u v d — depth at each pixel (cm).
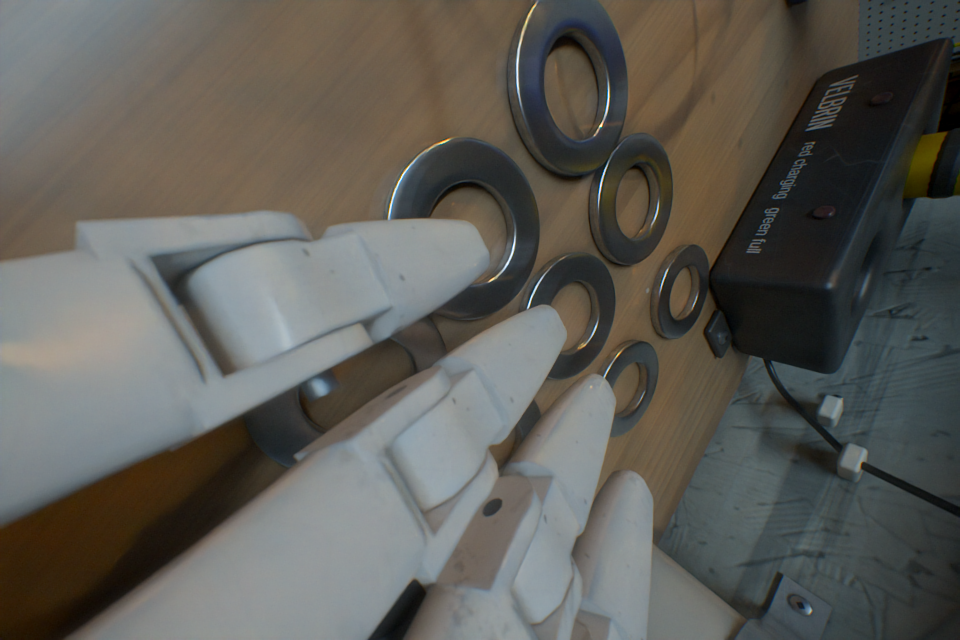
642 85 10.6
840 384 19.4
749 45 13.7
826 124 16.1
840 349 15.6
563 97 9.0
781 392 19.8
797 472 18.6
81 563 5.6
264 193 5.8
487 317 9.2
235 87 5.3
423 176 6.9
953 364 17.1
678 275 14.6
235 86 5.3
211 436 6.2
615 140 9.8
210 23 5.0
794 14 15.2
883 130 14.2
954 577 13.9
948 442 15.8
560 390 11.7
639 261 11.9
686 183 13.3
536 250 9.1
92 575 5.7
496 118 8.0
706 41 12.0
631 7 9.6
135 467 5.7
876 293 20.6
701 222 14.7
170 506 6.1
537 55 7.7
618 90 9.4
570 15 8.0
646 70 10.6
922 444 16.3
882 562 15.2
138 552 6.0
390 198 6.7
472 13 7.1
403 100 6.8
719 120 13.6
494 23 7.5
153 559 6.1
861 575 15.4
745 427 21.2
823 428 17.5
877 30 106.9
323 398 7.2
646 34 10.2
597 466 5.3
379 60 6.4
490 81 7.7
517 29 7.6
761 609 16.8
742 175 15.9
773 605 16.5
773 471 19.2
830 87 17.1
